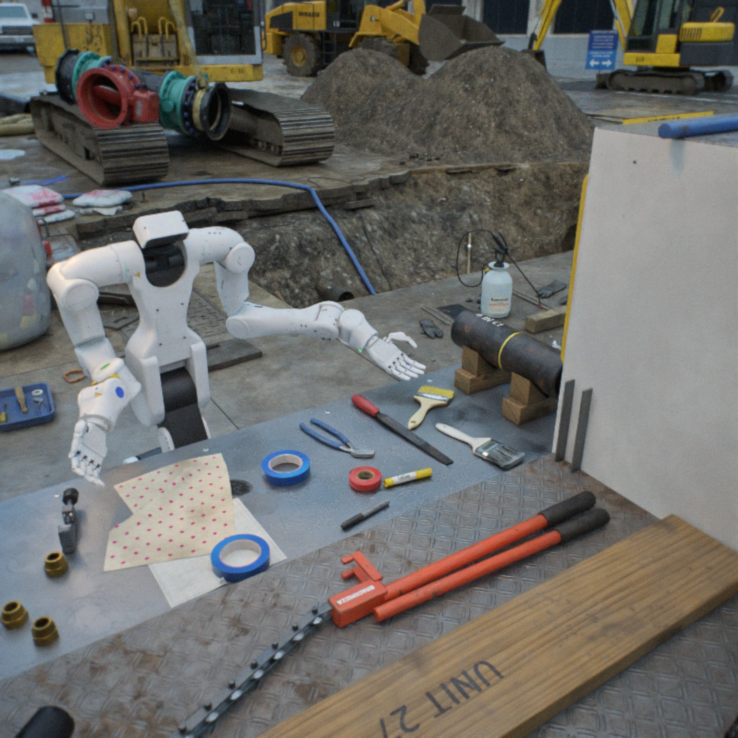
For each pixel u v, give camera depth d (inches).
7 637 48.78
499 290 182.10
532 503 58.50
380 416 75.27
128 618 50.32
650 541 51.88
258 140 429.62
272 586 49.89
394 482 64.51
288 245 305.38
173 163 401.60
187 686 42.32
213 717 39.38
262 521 60.18
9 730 39.70
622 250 53.55
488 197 382.09
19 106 580.94
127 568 54.99
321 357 164.19
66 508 58.72
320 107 387.29
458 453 69.71
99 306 194.87
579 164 397.96
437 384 83.22
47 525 59.78
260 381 153.12
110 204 289.69
